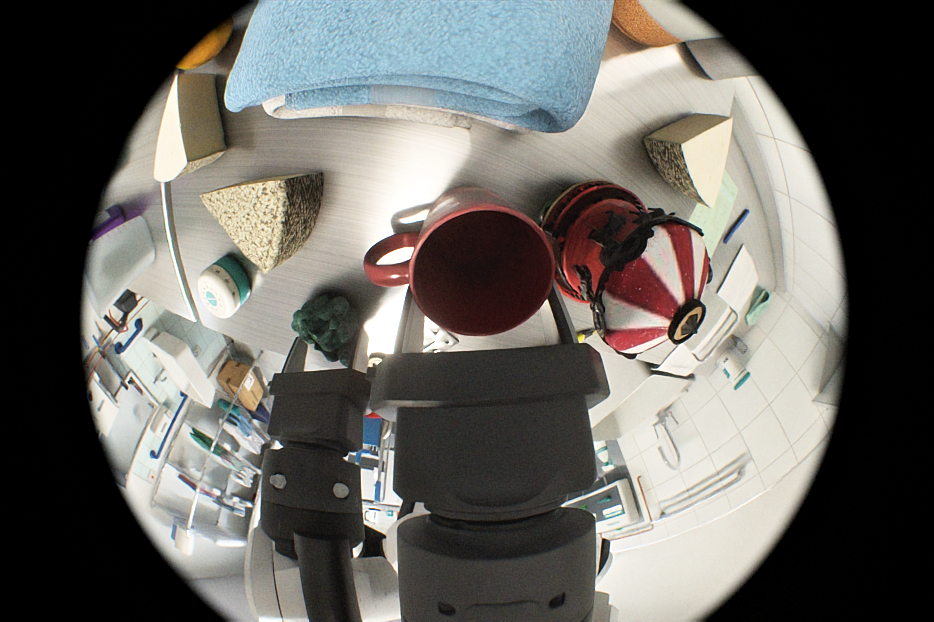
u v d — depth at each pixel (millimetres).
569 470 69
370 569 98
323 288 224
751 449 365
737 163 171
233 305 179
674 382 860
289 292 221
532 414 84
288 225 134
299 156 136
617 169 160
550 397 86
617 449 1177
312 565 59
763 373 423
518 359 96
